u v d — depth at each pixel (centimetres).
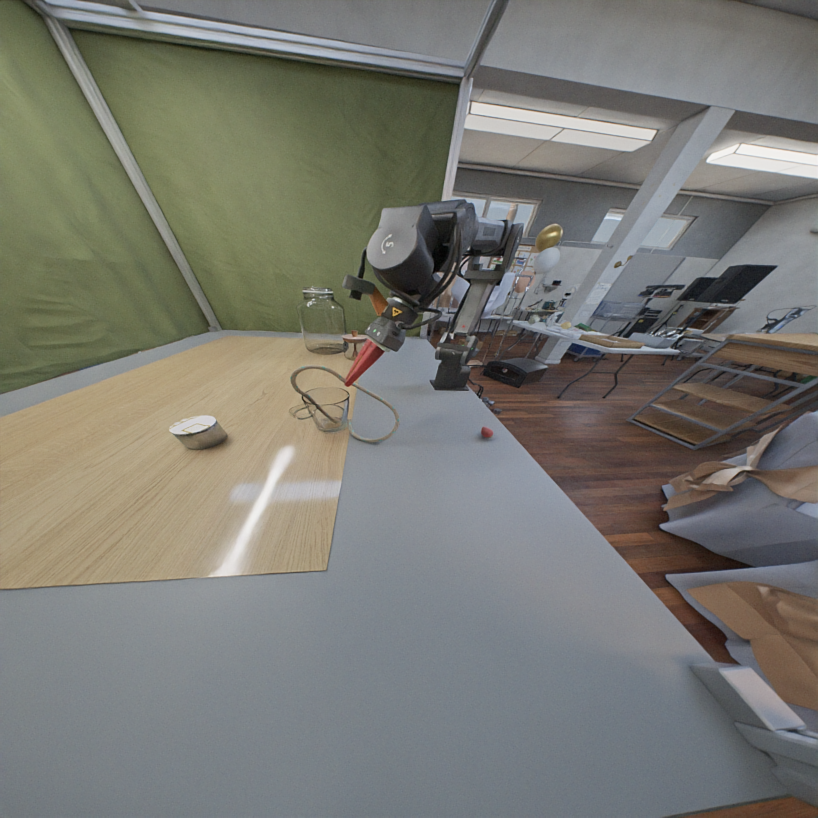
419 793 12.9
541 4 145.6
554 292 532.4
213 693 15.6
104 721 14.4
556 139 282.5
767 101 182.8
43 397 48.6
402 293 27.0
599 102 185.3
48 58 56.2
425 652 17.8
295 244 92.2
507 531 27.1
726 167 336.3
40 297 55.0
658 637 19.3
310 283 102.8
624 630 19.6
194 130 69.9
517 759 14.0
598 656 18.1
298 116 69.4
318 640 18.1
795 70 172.8
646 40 158.2
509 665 17.5
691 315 508.4
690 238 473.7
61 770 12.9
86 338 63.6
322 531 25.8
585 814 12.6
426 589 21.5
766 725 14.3
